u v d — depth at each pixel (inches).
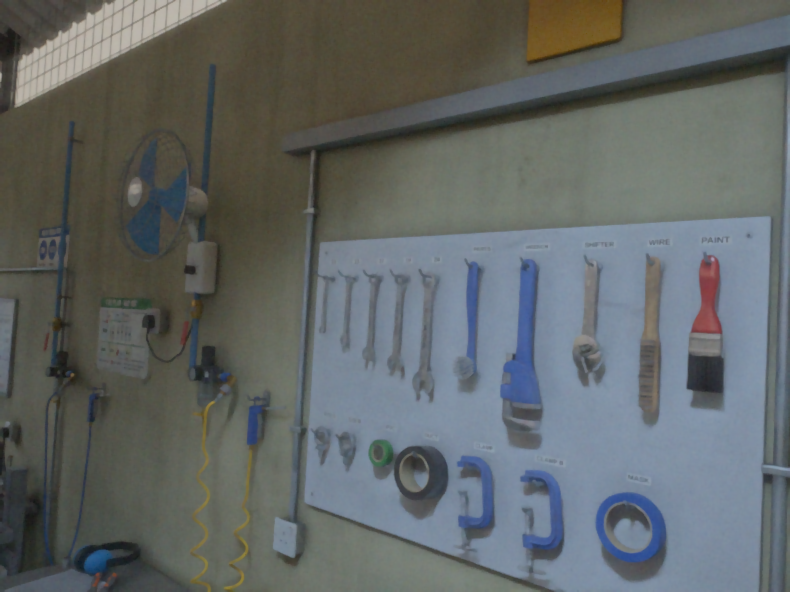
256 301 73.95
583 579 45.23
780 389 37.92
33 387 116.70
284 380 69.67
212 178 81.84
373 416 59.58
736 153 41.20
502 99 51.01
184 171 72.23
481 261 52.75
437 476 51.97
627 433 43.86
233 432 75.21
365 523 59.35
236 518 73.72
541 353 48.58
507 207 52.34
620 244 45.07
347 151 65.46
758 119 40.49
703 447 40.62
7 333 126.15
